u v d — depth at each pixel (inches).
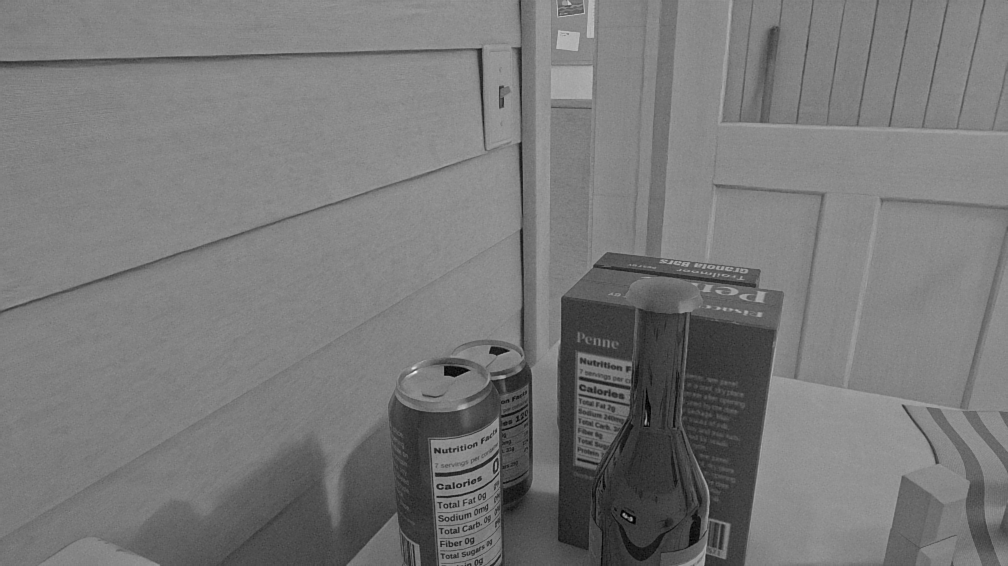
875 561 17.63
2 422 12.97
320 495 22.56
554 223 80.29
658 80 63.45
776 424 23.99
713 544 16.35
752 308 14.97
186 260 16.44
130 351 15.29
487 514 15.14
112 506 15.48
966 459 21.73
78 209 13.70
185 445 17.17
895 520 16.44
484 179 30.32
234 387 18.13
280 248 19.26
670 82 63.03
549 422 24.42
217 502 18.26
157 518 16.59
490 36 28.62
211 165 16.56
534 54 31.34
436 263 27.12
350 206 21.94
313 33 19.02
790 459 21.97
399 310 25.47
